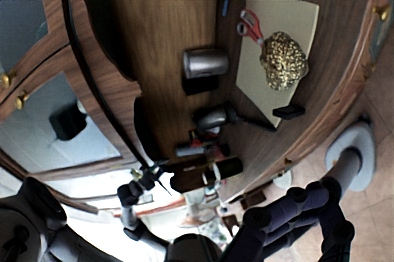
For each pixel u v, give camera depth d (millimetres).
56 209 81
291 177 1220
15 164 172
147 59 455
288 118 192
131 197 331
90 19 123
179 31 411
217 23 415
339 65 111
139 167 446
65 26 92
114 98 245
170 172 626
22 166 205
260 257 212
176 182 1084
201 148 927
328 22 94
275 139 304
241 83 396
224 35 401
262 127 322
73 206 602
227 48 412
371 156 265
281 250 1339
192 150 919
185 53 441
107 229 1810
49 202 77
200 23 407
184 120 785
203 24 413
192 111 749
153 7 318
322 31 114
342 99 240
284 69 190
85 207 719
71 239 72
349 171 319
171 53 469
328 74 137
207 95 693
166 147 940
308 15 122
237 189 617
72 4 80
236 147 541
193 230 3577
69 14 90
